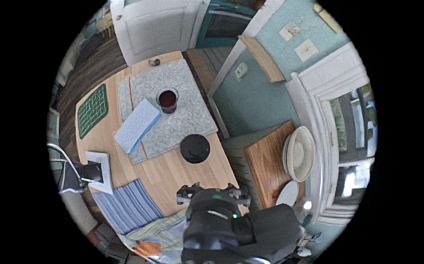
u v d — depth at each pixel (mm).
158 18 621
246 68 610
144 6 345
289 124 471
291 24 213
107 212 200
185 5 574
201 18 897
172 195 315
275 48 388
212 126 384
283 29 270
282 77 423
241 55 626
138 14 409
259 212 83
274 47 389
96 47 861
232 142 823
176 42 1160
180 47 1298
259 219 72
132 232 206
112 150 278
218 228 68
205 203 116
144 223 253
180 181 332
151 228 243
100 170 227
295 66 348
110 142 279
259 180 375
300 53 281
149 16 526
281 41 332
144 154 311
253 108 762
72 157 587
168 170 328
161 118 345
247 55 582
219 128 1367
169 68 381
